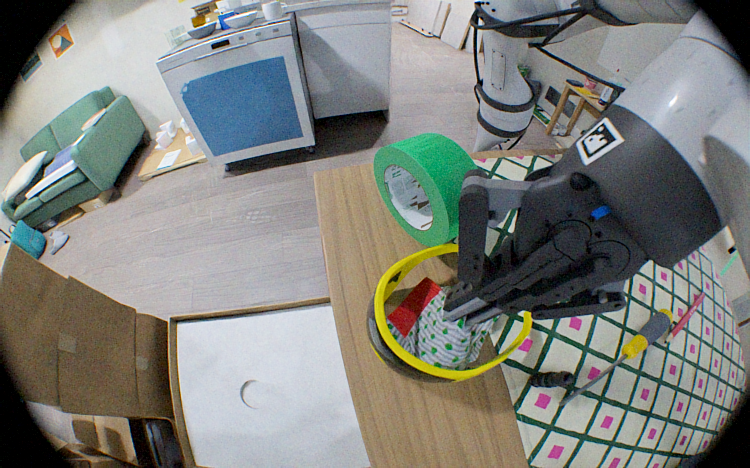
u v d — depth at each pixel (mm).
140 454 503
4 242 753
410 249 301
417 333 211
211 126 1082
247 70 890
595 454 151
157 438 503
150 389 562
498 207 110
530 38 220
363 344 242
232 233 1200
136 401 471
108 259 1097
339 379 720
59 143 1070
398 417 202
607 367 210
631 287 263
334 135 1617
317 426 630
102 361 419
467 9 2381
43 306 275
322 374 727
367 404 209
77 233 1207
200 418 601
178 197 1350
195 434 561
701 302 234
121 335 543
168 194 1369
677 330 212
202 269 1087
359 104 1520
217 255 1130
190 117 994
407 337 224
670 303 242
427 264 291
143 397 511
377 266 289
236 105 1029
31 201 898
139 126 1516
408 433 192
